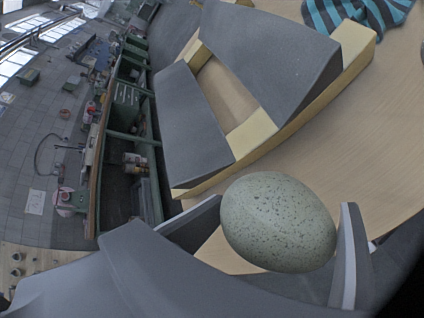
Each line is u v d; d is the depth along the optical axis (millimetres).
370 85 83
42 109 1884
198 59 334
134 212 1662
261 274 578
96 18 6015
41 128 1711
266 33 131
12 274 472
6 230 727
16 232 792
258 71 156
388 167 57
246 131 168
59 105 2146
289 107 119
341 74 88
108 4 5752
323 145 121
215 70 315
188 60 336
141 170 1702
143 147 2149
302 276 402
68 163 1702
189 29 2406
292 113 117
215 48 251
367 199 67
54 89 2257
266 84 146
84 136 2123
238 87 250
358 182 80
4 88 1527
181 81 307
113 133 1592
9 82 1632
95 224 897
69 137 1944
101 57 3854
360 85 93
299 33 95
